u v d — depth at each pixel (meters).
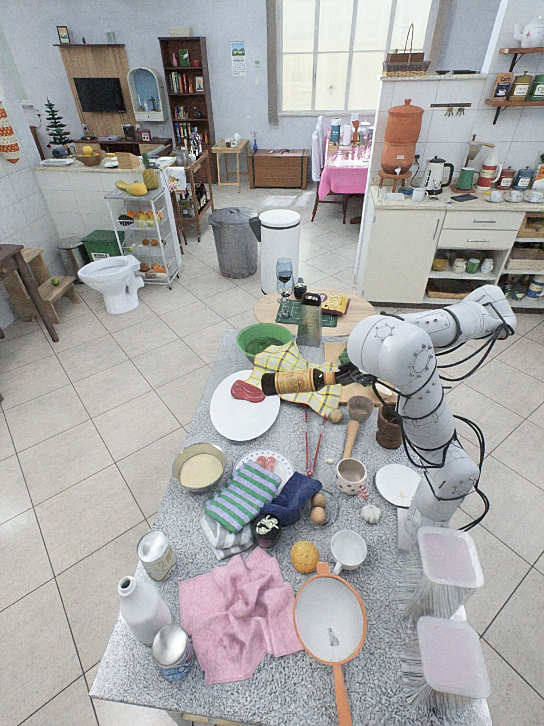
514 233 2.791
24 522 1.901
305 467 1.200
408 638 0.856
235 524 1.002
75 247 3.585
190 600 0.918
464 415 2.385
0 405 2.526
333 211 5.313
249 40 5.473
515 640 1.500
